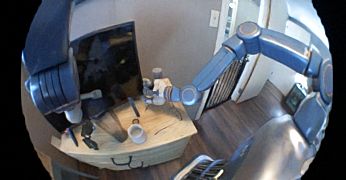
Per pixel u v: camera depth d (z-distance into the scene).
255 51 0.257
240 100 1.483
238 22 2.028
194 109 1.099
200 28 0.542
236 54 0.281
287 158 0.052
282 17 0.586
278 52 0.163
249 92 1.420
